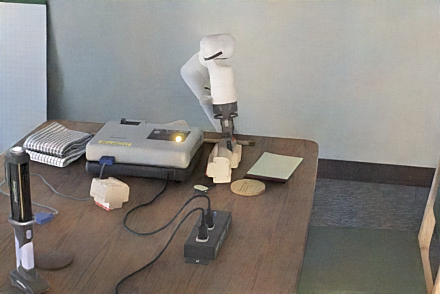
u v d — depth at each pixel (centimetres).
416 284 299.7
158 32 487.3
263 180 305.2
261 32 476.7
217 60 316.4
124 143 303.6
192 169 305.9
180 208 286.7
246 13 475.0
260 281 248.2
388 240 326.2
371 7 461.9
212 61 307.3
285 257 259.8
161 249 263.5
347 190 483.0
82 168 313.1
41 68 500.3
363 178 491.6
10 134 511.4
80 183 302.4
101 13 489.9
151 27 487.1
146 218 280.5
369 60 470.8
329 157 491.7
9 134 511.5
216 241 259.5
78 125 348.1
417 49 464.3
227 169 301.9
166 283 247.0
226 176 302.9
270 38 476.9
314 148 329.8
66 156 312.9
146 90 499.2
